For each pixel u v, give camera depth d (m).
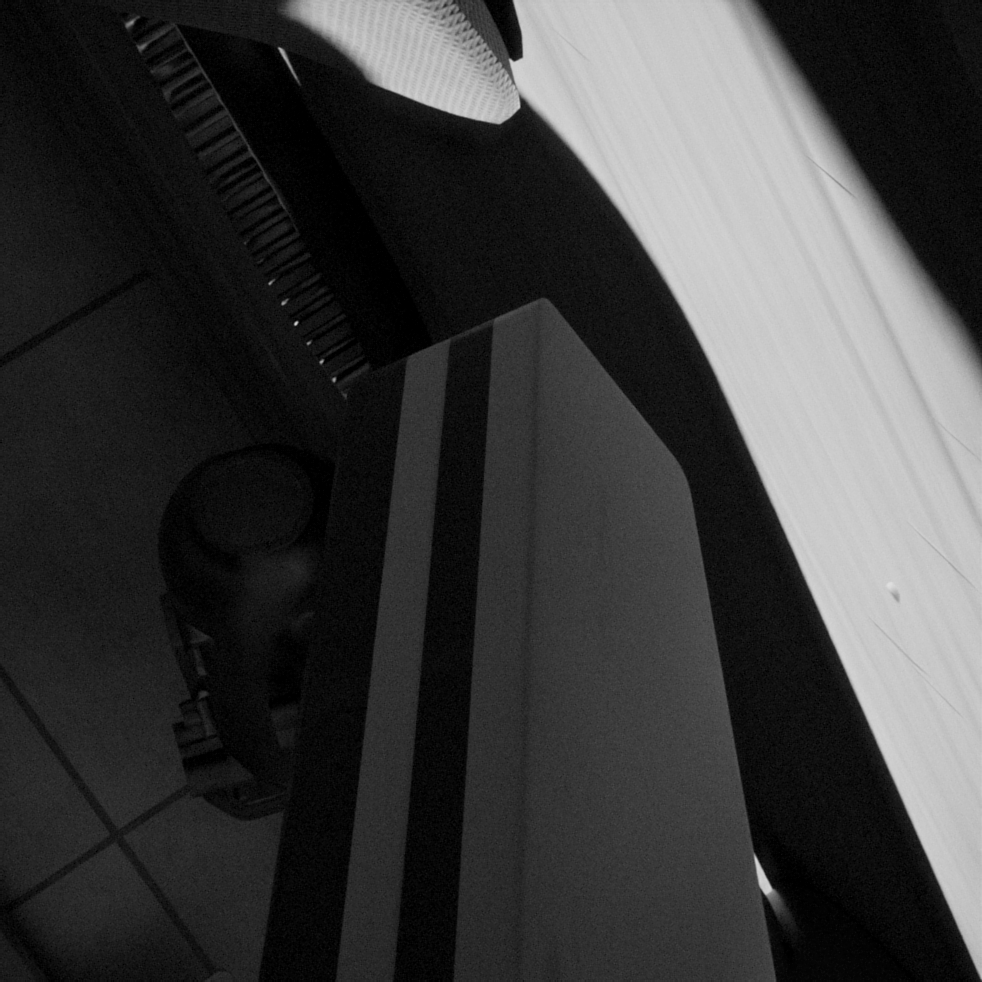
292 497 0.562
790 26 0.137
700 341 0.195
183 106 0.344
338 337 0.366
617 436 0.104
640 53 0.165
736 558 0.231
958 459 0.155
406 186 0.270
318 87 0.282
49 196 0.699
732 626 0.251
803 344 0.171
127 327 0.717
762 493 0.207
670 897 0.086
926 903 0.246
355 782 0.081
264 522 0.579
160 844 0.758
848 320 0.159
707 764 0.098
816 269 0.158
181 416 0.730
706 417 0.209
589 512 0.095
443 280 0.283
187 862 0.763
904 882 0.249
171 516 0.516
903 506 0.172
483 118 0.197
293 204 0.299
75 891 0.750
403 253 0.297
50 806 0.740
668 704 0.095
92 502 0.724
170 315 0.721
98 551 0.728
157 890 0.761
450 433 0.096
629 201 0.190
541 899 0.073
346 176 0.301
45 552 0.722
